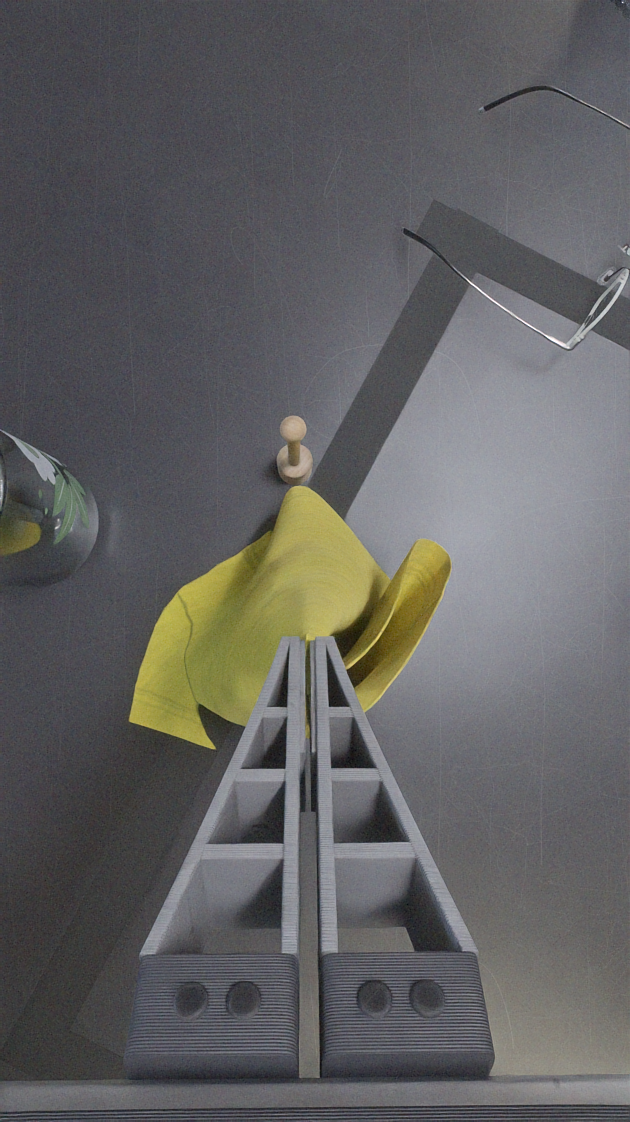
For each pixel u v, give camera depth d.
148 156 0.452
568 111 0.459
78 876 0.426
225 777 0.122
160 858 0.428
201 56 0.456
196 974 0.096
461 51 0.460
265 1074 0.092
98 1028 0.422
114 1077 0.420
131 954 0.425
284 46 0.458
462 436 0.446
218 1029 0.090
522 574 0.442
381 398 0.446
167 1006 0.093
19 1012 0.421
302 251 0.450
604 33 0.463
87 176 0.450
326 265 0.450
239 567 0.431
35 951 0.423
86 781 0.430
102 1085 0.092
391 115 0.457
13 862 0.426
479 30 0.461
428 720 0.436
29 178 0.449
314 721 0.134
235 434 0.443
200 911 0.114
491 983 0.428
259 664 0.203
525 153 0.457
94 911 0.425
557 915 0.431
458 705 0.437
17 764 0.429
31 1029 0.421
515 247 0.453
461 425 0.446
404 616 0.365
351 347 0.448
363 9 0.460
